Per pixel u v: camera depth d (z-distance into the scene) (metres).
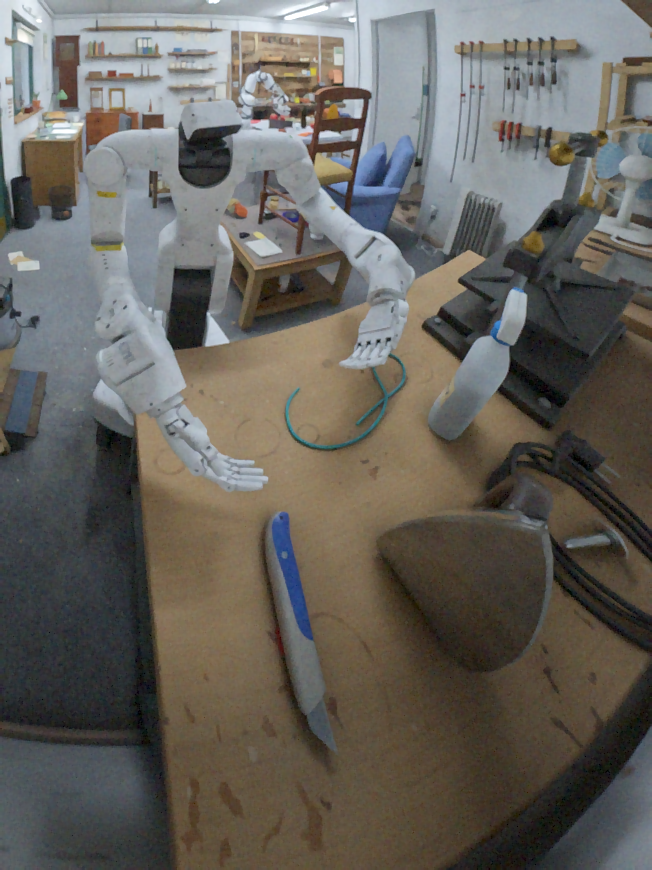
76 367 1.150
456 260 0.482
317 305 1.350
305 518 0.117
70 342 1.323
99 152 0.687
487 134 1.126
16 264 2.058
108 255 0.663
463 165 1.326
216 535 0.127
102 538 0.342
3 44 2.659
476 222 1.033
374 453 0.161
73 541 0.331
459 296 0.330
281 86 5.492
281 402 0.319
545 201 0.631
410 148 1.492
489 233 0.916
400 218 2.044
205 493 0.188
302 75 5.345
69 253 2.243
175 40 5.452
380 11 2.236
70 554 0.291
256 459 0.224
